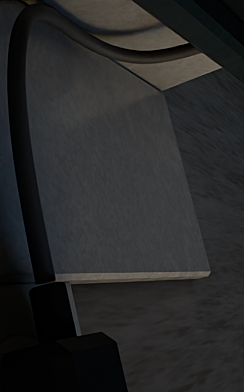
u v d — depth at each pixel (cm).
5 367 18.2
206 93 56.1
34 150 24.0
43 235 20.1
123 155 31.6
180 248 34.9
